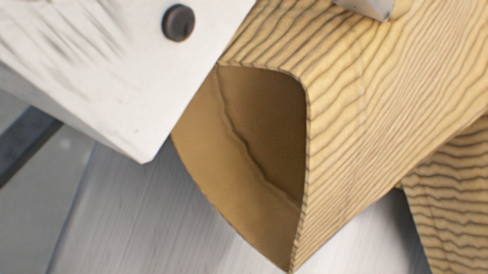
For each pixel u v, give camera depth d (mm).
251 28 255
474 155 333
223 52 253
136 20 163
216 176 318
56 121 1160
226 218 317
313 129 237
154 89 171
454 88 298
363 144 256
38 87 157
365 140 256
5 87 195
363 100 245
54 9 152
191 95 177
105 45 161
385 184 295
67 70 157
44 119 1157
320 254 436
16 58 151
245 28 256
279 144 325
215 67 288
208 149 313
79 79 160
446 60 288
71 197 1350
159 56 169
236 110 310
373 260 436
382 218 439
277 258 301
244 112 312
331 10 249
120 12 161
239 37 255
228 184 319
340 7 249
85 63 159
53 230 1341
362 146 257
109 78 164
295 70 237
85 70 160
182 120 298
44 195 1350
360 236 438
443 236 374
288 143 326
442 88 293
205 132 308
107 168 442
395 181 299
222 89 300
